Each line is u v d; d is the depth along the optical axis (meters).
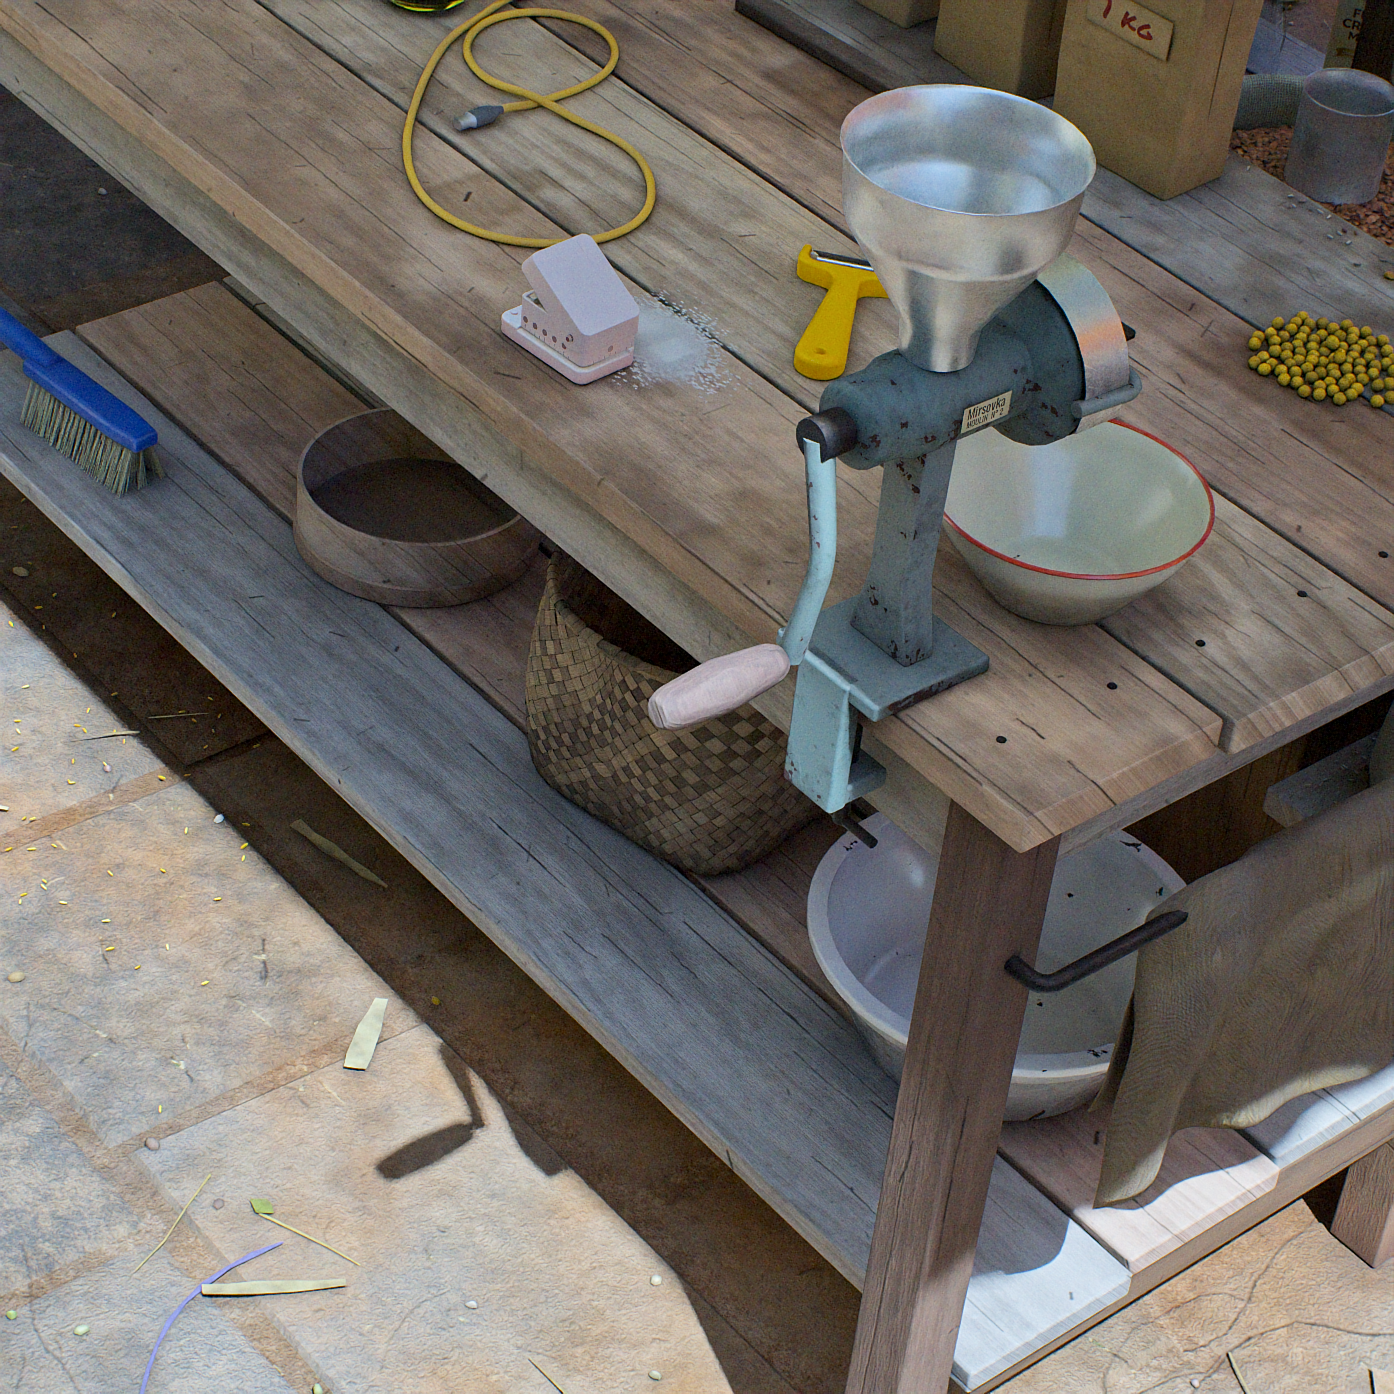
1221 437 2.225
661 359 2.237
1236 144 2.778
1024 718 1.978
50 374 3.036
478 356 2.221
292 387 3.162
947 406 1.867
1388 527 2.162
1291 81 2.807
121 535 2.963
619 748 2.620
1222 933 2.110
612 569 2.226
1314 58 3.923
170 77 2.468
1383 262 2.418
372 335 2.362
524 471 2.268
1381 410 2.268
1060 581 1.980
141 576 2.920
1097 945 2.627
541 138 2.447
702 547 2.080
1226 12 2.380
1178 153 2.433
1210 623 2.066
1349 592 2.104
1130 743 1.969
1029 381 1.902
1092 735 1.971
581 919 2.634
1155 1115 2.179
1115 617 2.062
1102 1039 2.581
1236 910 2.114
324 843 3.002
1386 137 2.670
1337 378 2.284
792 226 2.384
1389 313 2.364
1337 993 2.239
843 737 1.989
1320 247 2.426
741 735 2.574
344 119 2.443
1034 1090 2.445
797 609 1.910
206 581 2.923
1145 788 1.977
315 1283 2.609
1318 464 2.211
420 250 2.316
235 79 2.474
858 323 2.293
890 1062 2.492
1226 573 2.108
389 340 2.271
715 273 2.326
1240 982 2.200
